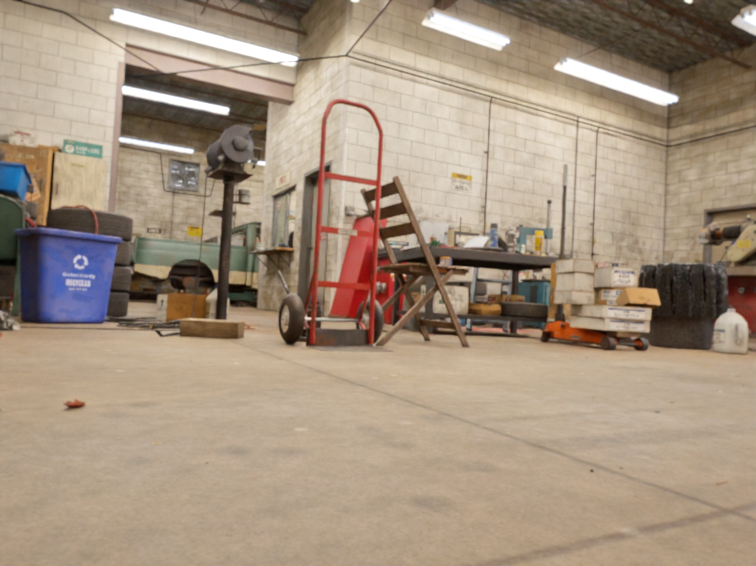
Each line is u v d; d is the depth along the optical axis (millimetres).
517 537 549
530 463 819
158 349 2164
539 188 8703
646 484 746
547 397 1461
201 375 1532
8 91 7128
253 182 15489
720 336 3933
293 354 2244
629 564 502
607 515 623
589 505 652
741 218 9118
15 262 4336
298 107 8782
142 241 10414
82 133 7522
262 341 2822
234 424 969
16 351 1861
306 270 8334
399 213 3100
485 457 839
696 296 4122
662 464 852
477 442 930
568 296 3734
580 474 776
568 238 8999
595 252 9290
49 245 3253
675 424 1180
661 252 10102
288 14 8812
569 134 9016
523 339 4363
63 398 1117
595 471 795
